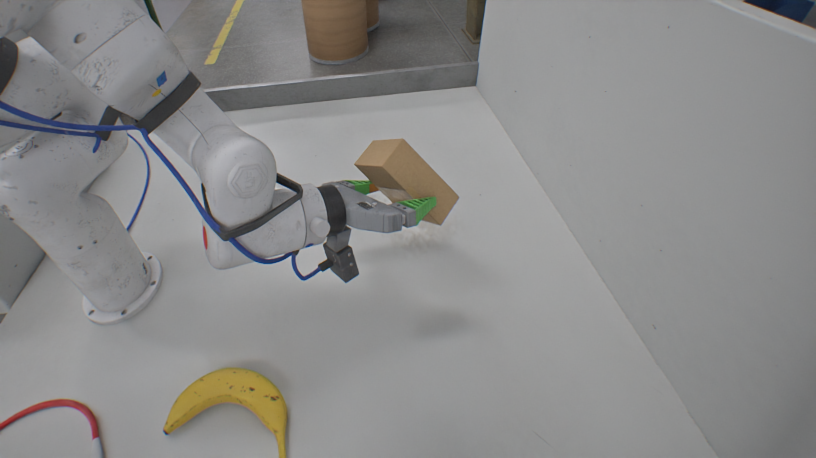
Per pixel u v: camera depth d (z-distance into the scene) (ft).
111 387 1.713
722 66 1.194
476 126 2.935
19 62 1.403
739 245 1.196
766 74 1.073
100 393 1.698
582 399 1.509
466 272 1.985
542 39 2.222
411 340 1.746
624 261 1.721
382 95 3.416
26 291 2.155
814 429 1.042
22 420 1.643
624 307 1.751
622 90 1.629
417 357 1.687
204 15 15.283
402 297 1.912
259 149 1.240
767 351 1.144
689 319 1.407
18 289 2.153
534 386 1.559
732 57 1.161
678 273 1.436
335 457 1.441
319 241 1.475
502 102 2.865
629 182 1.642
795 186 1.030
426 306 1.864
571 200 2.089
